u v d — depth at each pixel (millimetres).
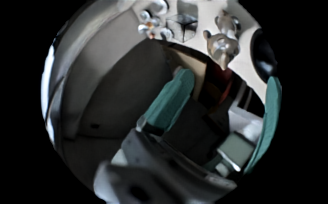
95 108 904
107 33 290
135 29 389
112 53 417
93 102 827
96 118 1015
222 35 58
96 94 805
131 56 833
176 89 68
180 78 73
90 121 937
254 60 51
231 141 261
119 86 1006
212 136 2308
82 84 366
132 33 401
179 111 77
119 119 1470
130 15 281
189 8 110
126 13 253
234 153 182
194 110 3079
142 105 1669
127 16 277
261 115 404
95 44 283
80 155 443
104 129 1329
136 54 856
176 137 2865
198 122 2803
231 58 68
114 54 432
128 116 1608
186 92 82
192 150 2369
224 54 64
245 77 131
